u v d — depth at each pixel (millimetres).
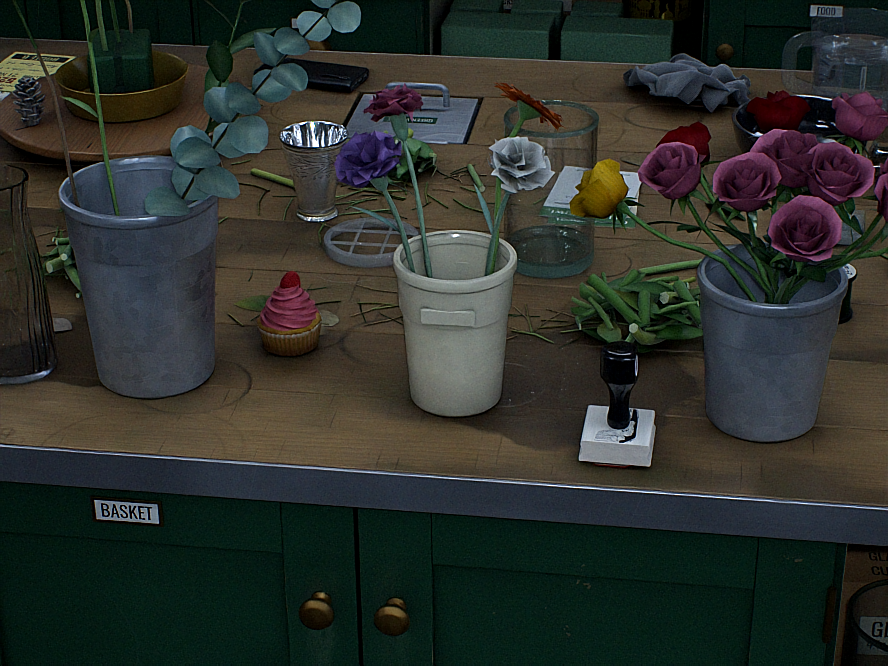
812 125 2302
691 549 1673
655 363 1814
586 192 1691
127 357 1734
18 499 1756
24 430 1709
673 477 1629
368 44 3776
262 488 1667
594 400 1751
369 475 1644
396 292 1953
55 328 1886
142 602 1803
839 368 1802
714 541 1666
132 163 1777
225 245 2063
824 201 1490
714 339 1654
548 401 1750
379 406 1744
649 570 1691
